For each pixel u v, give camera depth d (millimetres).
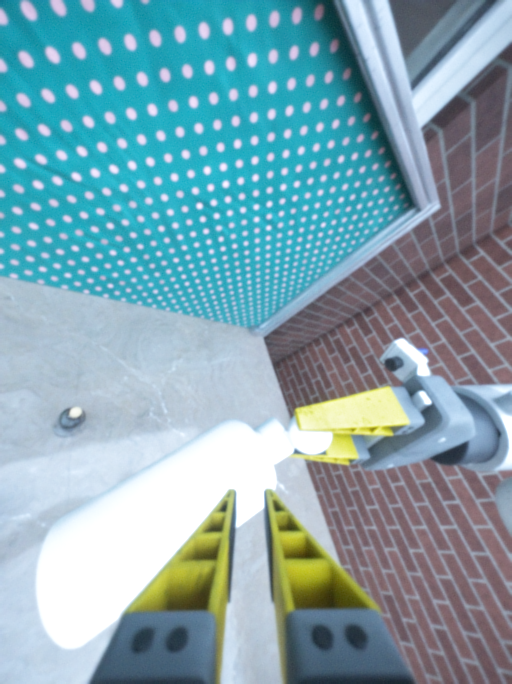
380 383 1522
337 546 1621
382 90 355
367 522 1501
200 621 53
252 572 521
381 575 1420
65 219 427
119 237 486
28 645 299
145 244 517
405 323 1452
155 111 335
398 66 335
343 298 1362
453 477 1231
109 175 387
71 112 313
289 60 327
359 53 321
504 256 1171
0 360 421
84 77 290
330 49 328
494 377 1158
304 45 318
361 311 1641
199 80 320
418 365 245
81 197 403
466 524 1181
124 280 589
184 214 481
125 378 552
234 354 856
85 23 257
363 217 626
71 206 411
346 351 1701
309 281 821
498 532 1102
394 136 422
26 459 381
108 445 464
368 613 54
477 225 1099
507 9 529
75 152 350
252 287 761
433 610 1239
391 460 205
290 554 83
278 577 67
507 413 185
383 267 1181
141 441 507
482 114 616
